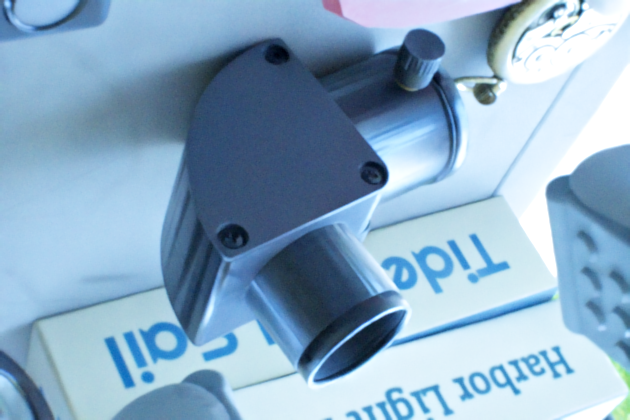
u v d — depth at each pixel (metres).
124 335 0.393
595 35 0.380
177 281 0.307
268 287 0.294
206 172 0.292
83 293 0.389
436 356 0.425
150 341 0.395
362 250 0.300
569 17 0.369
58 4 0.219
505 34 0.359
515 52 0.366
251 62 0.317
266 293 0.294
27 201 0.334
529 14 0.354
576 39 0.376
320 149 0.305
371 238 0.445
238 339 0.404
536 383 0.433
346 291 0.288
